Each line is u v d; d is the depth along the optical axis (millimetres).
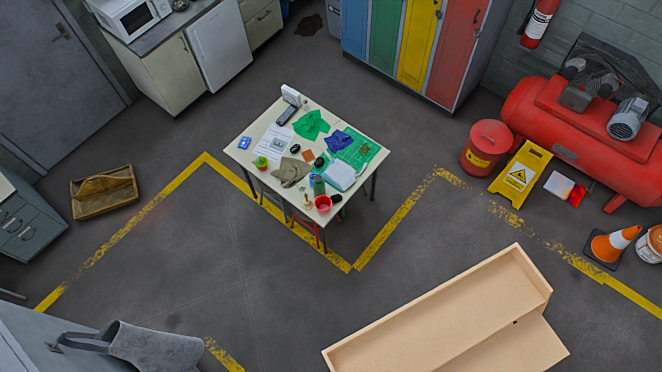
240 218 3492
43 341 1339
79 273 3318
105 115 3936
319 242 3370
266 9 4029
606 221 3361
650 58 2816
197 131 3919
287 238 3396
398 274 3227
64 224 3401
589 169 3165
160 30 3282
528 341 2264
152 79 3433
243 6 3766
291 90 2988
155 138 3900
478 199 3494
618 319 3006
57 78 3353
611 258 3159
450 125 3848
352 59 4232
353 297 3158
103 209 3470
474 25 2947
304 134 2962
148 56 3264
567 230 3339
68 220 3540
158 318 3135
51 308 3194
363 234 3388
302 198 2732
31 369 1162
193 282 3254
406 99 4003
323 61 4266
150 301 3196
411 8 3217
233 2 3588
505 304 2225
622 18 2756
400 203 3503
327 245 3356
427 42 3364
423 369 2093
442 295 2260
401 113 3929
